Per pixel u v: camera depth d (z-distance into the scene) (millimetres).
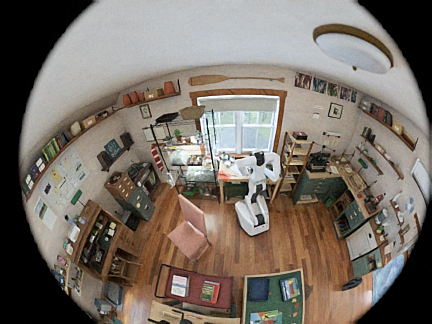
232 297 1061
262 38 351
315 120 1765
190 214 1433
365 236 898
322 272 1103
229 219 2229
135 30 138
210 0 102
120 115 1916
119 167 2015
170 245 1797
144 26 139
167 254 1652
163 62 655
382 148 927
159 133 2159
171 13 124
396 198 510
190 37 314
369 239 781
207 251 1743
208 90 1646
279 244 1732
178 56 592
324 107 1589
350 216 1304
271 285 785
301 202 2253
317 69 859
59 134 542
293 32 228
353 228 1151
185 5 106
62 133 591
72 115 730
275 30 247
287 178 2242
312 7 64
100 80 391
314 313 507
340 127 1739
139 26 128
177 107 1847
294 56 586
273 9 122
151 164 2596
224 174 2049
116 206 1824
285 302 586
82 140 1096
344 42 104
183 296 689
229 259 1622
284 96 1594
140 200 1982
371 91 619
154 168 2781
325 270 1109
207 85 1617
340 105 1463
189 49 483
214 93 1672
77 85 217
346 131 1757
